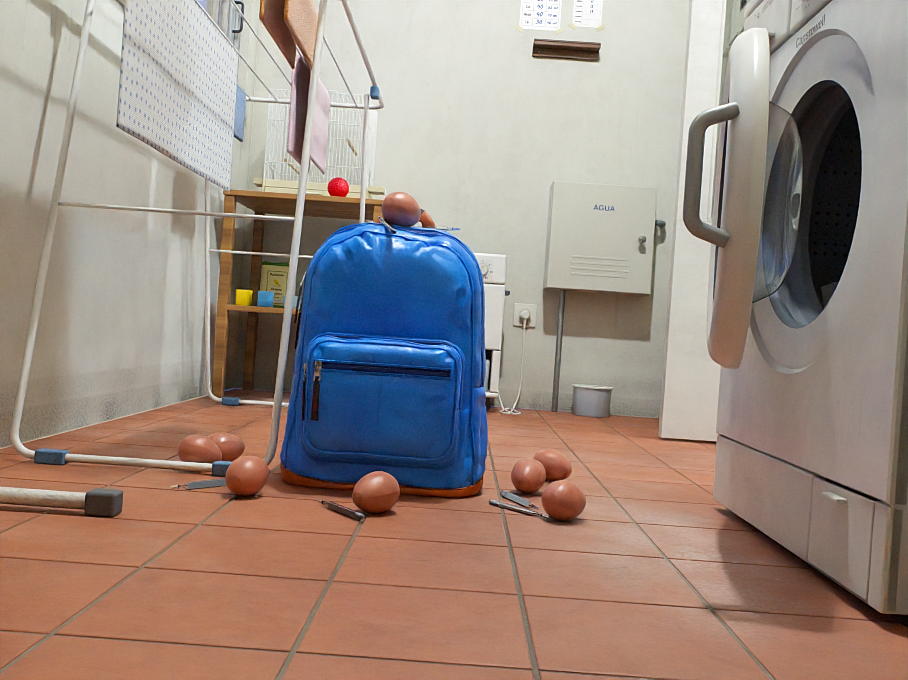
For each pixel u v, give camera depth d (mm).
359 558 1004
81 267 1847
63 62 1704
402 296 1379
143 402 2265
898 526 875
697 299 2431
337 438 1356
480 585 930
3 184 1518
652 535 1229
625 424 2825
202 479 1410
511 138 3149
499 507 1352
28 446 1610
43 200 1663
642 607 893
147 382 2284
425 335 1387
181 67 1756
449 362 1348
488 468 1726
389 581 922
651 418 3114
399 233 1411
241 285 3164
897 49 919
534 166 3148
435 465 1371
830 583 1037
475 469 1414
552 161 3148
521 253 3152
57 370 1769
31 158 1607
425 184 3154
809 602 952
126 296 2102
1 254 1527
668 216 3144
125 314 2104
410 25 3150
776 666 752
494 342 2880
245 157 3100
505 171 3150
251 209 3049
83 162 1822
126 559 936
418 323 1384
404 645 741
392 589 895
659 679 709
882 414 896
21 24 1540
